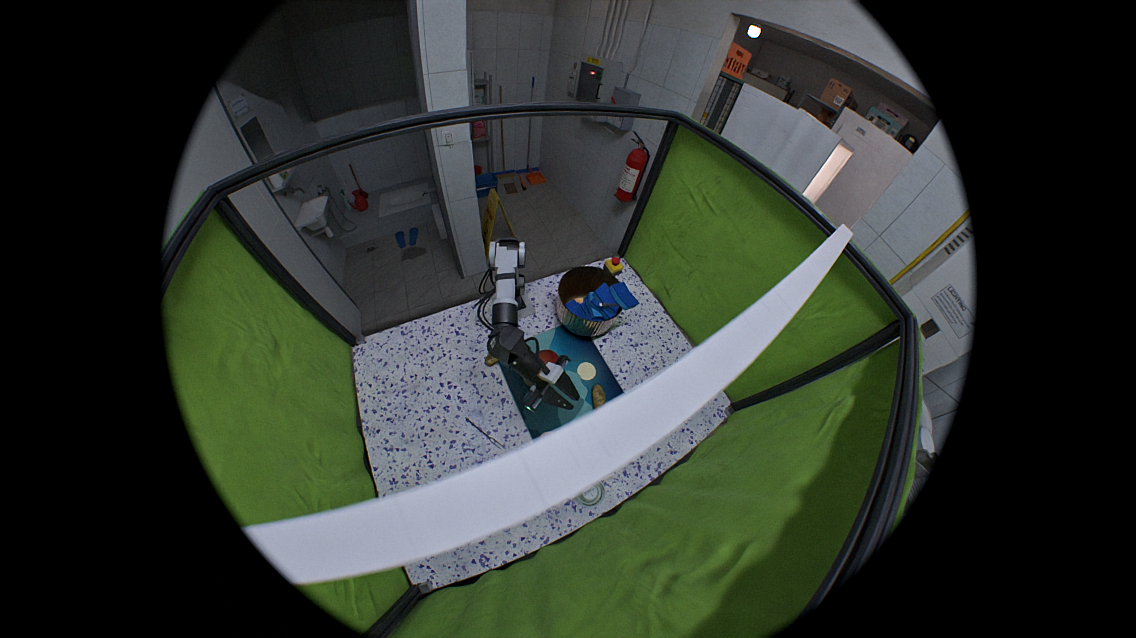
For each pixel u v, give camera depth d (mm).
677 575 236
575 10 1658
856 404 304
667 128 757
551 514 606
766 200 595
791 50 2610
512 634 206
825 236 471
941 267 371
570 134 2532
